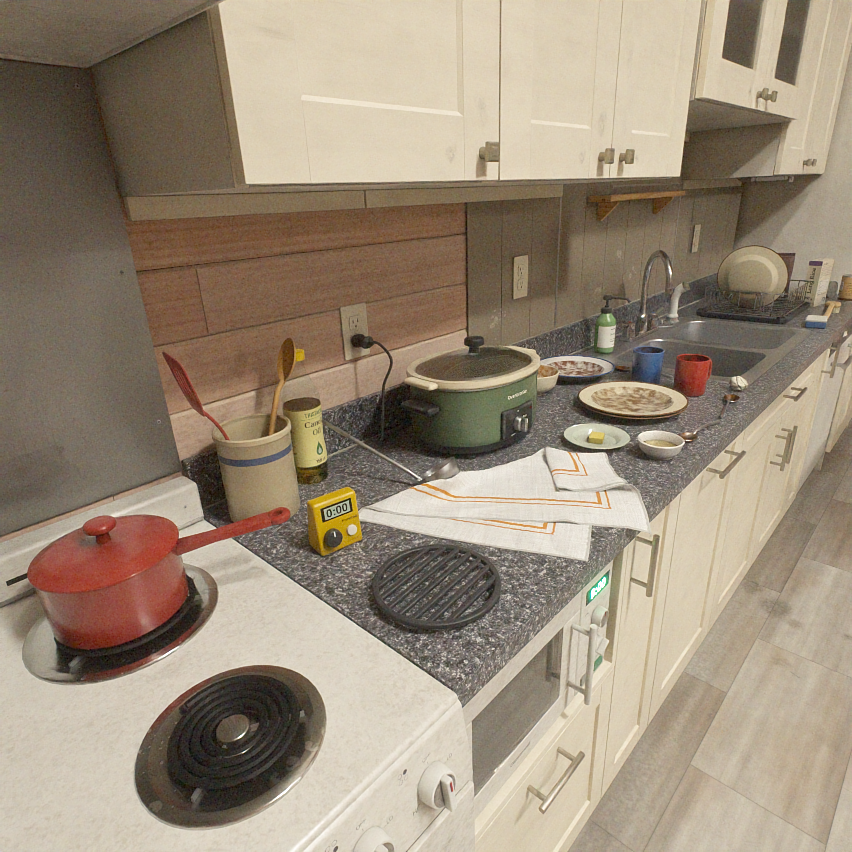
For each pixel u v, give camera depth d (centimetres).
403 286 130.7
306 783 54.1
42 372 81.9
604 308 185.5
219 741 57.6
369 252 121.1
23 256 77.2
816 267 241.6
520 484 107.5
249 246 100.9
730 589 192.2
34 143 75.3
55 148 77.0
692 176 226.0
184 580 77.3
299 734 58.9
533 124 96.2
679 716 165.1
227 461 93.1
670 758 153.2
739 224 290.5
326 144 68.2
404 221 126.3
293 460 99.4
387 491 107.5
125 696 64.7
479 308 152.0
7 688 66.5
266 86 61.2
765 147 207.2
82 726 61.2
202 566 87.2
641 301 206.4
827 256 270.1
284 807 52.1
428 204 128.5
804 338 197.9
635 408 139.5
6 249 75.7
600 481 106.0
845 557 231.2
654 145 130.3
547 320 178.6
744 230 289.8
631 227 205.8
